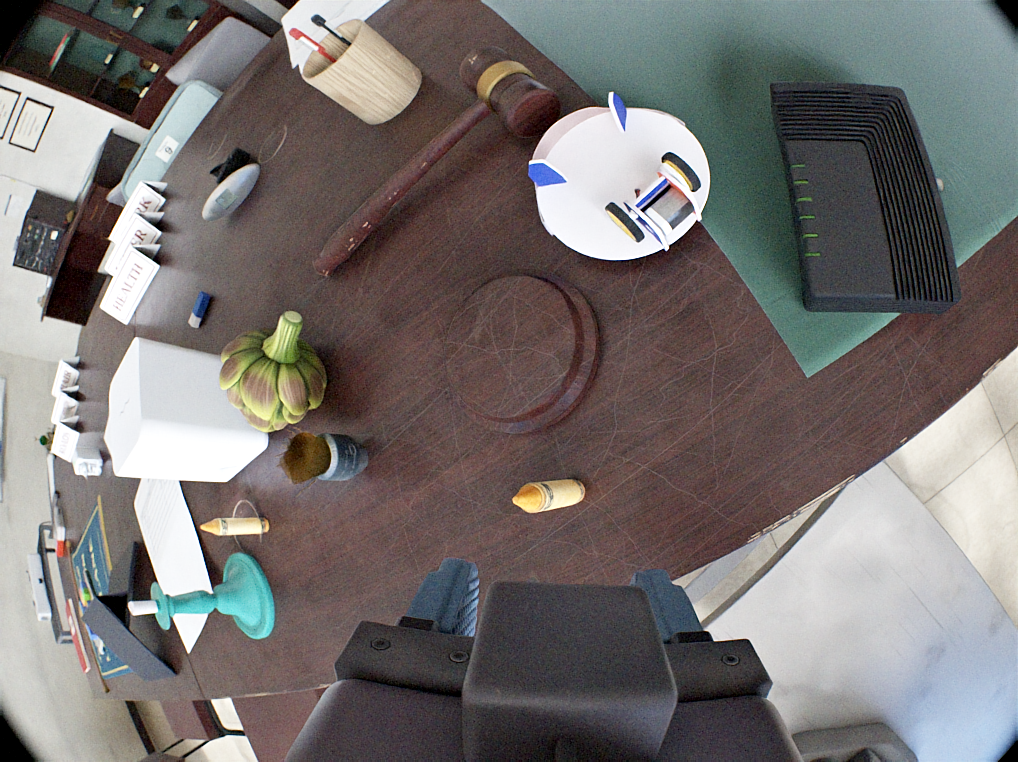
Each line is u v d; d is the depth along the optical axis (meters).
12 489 2.381
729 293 0.279
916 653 0.275
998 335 0.187
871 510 0.330
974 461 0.668
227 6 1.636
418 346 0.380
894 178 0.199
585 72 0.349
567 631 0.074
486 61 0.345
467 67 0.352
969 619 0.253
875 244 0.205
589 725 0.058
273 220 0.521
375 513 0.378
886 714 0.272
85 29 1.132
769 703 0.074
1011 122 0.169
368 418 0.394
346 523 0.392
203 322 0.572
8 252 2.090
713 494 0.267
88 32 1.165
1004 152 0.178
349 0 0.551
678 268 0.296
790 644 0.341
